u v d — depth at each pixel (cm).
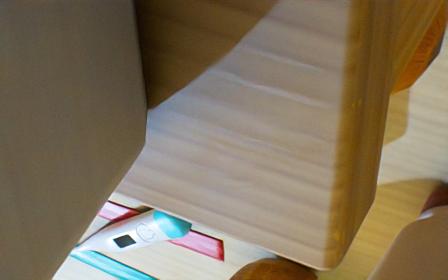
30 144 8.3
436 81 33.3
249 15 9.3
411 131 35.4
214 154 10.9
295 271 41.5
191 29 9.8
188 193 11.6
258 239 11.5
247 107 10.1
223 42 9.7
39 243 8.9
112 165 10.0
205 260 47.3
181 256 48.1
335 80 9.3
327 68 9.2
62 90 8.6
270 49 9.4
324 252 11.0
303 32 9.1
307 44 9.2
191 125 10.8
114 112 9.7
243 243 44.8
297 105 9.7
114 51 9.4
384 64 10.0
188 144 11.0
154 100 10.8
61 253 9.4
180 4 9.7
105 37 9.1
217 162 10.9
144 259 50.0
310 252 11.1
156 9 9.9
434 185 36.5
